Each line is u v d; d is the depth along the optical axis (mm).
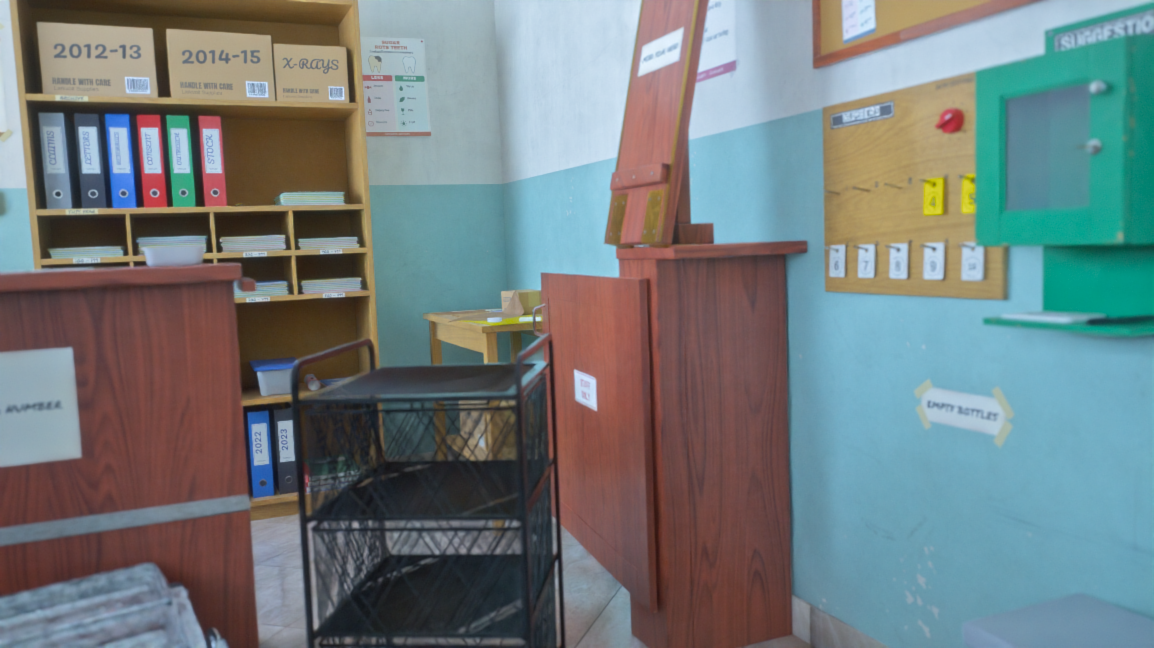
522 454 1561
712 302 2181
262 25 3741
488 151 4173
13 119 3441
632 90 2261
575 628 2427
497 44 4142
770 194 2317
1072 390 1565
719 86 2497
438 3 4040
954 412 1807
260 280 3800
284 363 3615
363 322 3809
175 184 3376
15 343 1622
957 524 1822
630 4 2939
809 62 2141
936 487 1867
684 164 2138
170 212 3330
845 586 2154
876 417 2015
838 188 2054
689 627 2214
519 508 1604
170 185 3644
